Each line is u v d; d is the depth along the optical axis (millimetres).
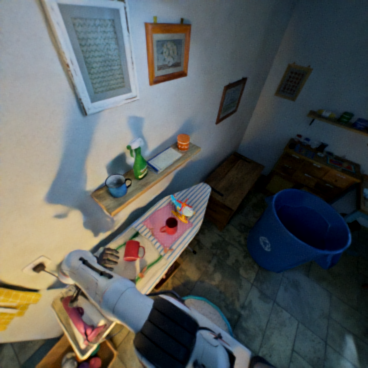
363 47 1445
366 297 1692
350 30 1439
